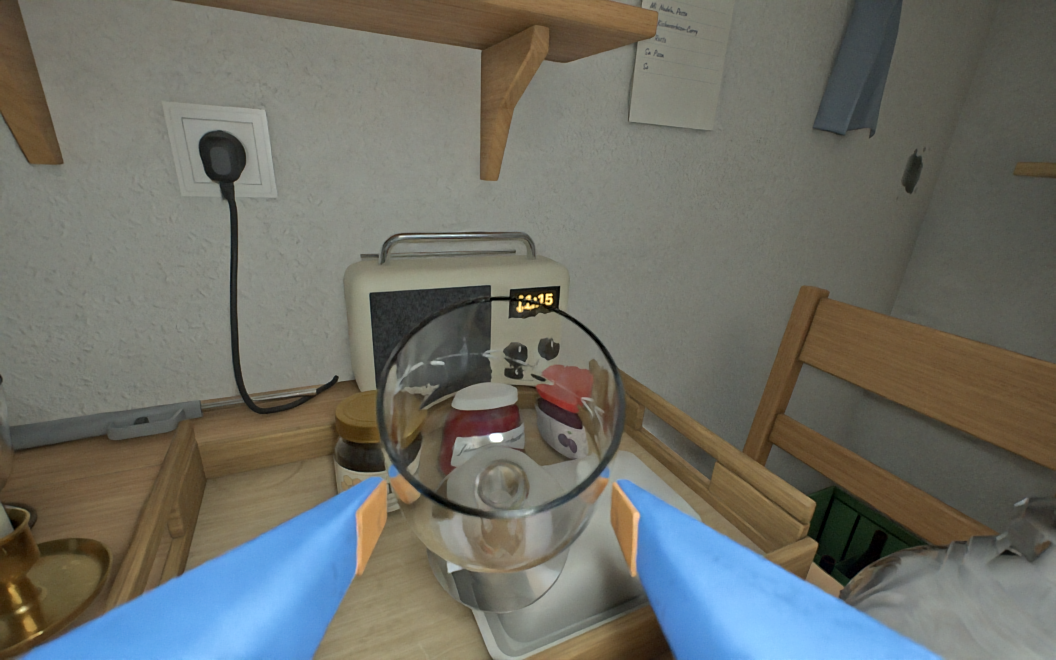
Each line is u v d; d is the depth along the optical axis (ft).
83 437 1.445
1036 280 2.850
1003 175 2.931
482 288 1.706
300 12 1.359
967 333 3.180
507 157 1.891
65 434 1.417
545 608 0.866
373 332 1.591
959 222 3.152
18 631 0.874
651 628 0.861
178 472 1.056
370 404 1.184
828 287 3.127
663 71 2.017
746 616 0.219
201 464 1.253
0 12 1.117
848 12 2.381
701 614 0.240
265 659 0.210
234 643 0.195
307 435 1.368
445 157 1.789
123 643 0.186
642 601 0.967
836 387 3.625
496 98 1.627
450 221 1.883
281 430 1.346
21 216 1.346
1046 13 2.692
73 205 1.386
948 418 1.781
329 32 1.502
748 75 2.254
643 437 1.549
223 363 1.709
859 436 3.900
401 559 1.069
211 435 1.512
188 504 1.100
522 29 1.400
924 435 3.476
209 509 1.181
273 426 1.580
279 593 0.232
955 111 3.048
